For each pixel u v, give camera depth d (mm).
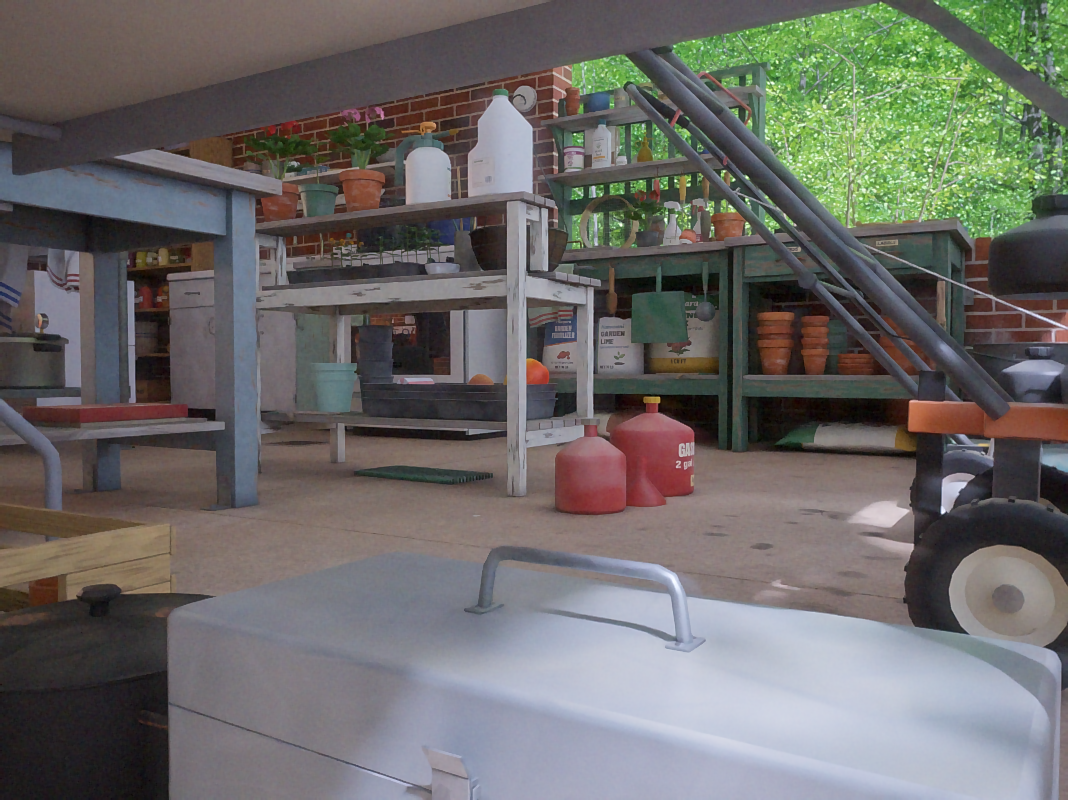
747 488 2464
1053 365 1813
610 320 4010
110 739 631
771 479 2665
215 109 1203
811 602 1258
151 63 1122
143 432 1911
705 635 475
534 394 2497
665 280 4296
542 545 1666
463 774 392
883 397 3263
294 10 957
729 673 415
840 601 1263
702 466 3023
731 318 3681
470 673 415
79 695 622
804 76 22548
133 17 976
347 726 445
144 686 644
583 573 1437
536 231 2378
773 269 3436
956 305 3584
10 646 662
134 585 955
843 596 1291
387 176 5224
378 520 1943
